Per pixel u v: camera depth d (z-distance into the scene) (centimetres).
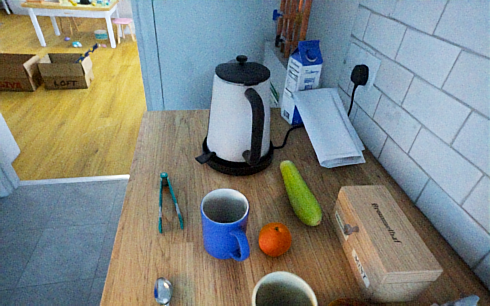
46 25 465.7
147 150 72.2
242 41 144.4
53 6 359.9
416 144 60.7
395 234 44.6
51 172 194.6
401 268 39.9
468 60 48.8
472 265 50.1
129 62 361.3
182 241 51.6
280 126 85.0
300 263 49.4
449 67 52.3
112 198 179.2
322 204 60.9
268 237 48.2
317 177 67.7
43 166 198.9
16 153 205.1
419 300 45.5
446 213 54.3
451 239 53.6
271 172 68.2
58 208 170.5
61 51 377.7
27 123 239.8
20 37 410.3
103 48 396.9
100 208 172.3
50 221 162.8
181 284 45.3
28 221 162.1
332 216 56.7
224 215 53.0
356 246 47.3
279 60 116.2
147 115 85.7
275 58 121.0
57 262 143.5
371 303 44.6
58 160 204.8
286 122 87.1
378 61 70.1
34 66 283.9
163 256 49.0
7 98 270.8
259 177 66.5
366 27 76.2
